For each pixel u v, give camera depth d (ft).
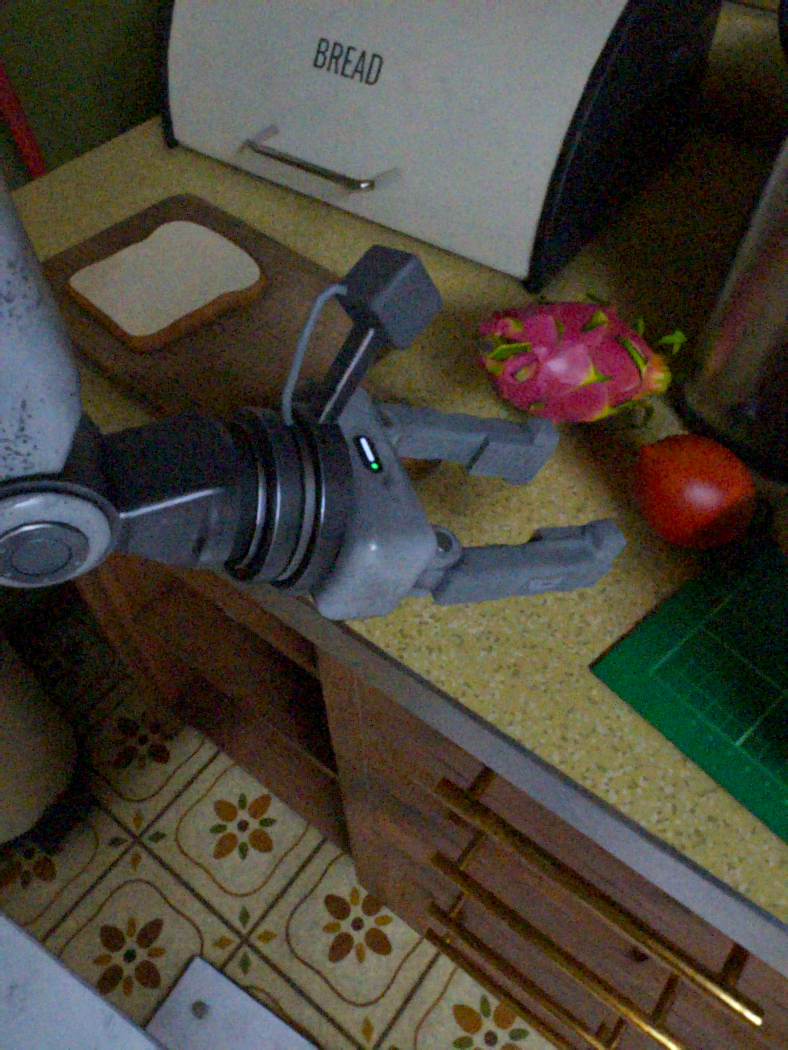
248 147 2.217
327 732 3.142
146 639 3.629
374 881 3.341
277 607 1.519
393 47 1.895
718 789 1.216
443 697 1.311
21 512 0.755
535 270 1.896
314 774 3.868
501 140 1.814
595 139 1.788
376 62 1.918
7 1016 1.077
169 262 1.878
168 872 4.009
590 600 1.421
